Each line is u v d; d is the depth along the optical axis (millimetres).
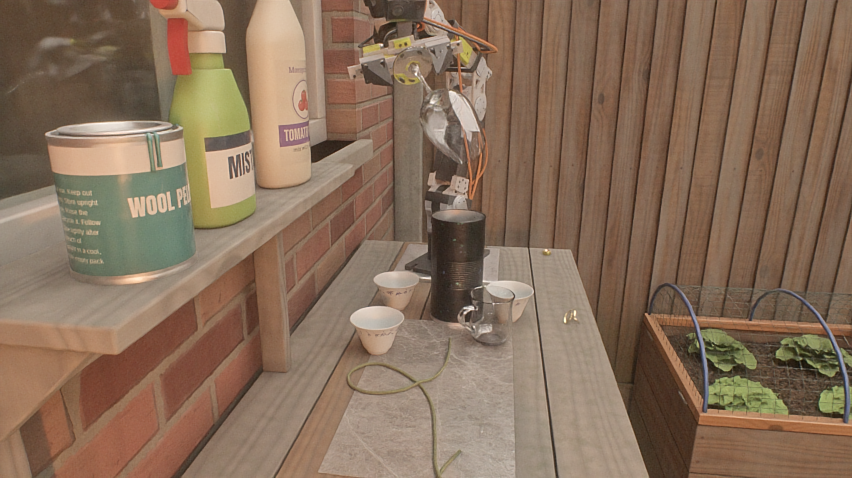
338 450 718
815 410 1553
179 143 392
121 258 374
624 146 1919
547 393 852
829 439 1396
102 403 553
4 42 1859
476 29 1876
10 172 1999
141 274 382
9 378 348
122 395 583
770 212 1914
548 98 1907
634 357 2142
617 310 2097
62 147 353
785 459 1428
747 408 1521
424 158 2027
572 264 1387
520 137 1958
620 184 1958
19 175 1997
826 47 1755
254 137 651
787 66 1784
